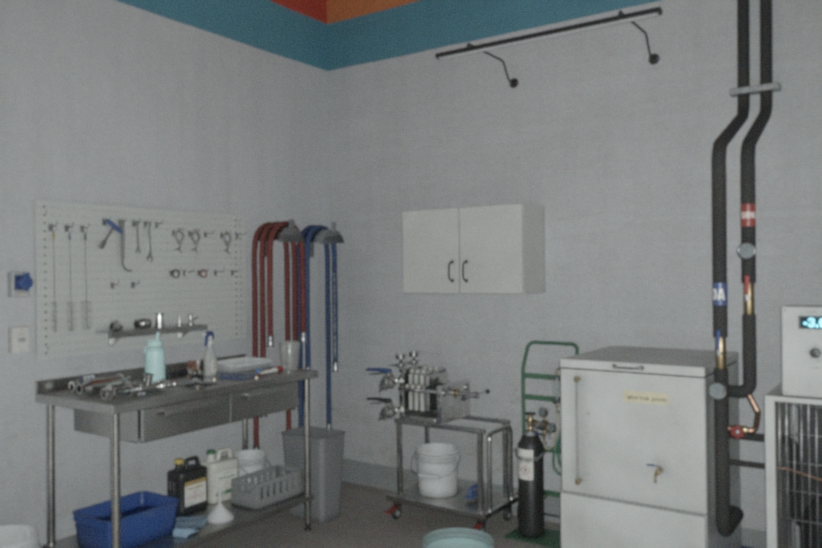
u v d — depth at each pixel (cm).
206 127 433.2
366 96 503.3
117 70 385.6
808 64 354.4
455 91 463.8
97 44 376.4
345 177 514.2
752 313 303.8
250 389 380.5
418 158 479.9
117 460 319.3
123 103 388.3
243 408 376.0
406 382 441.6
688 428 309.2
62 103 360.8
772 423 291.4
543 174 430.9
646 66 397.1
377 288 499.4
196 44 427.8
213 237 433.0
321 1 517.8
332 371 508.5
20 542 302.2
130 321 387.1
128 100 390.7
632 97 401.4
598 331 413.1
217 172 439.7
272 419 475.5
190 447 422.1
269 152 475.0
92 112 373.7
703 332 381.8
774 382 363.5
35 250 346.7
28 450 346.0
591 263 415.0
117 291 381.0
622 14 346.6
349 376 513.7
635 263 401.2
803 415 342.4
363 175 505.3
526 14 436.2
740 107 363.8
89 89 372.5
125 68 389.5
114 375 380.3
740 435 295.3
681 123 387.1
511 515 433.6
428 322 476.6
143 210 394.1
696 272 383.5
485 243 418.8
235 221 446.9
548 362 430.1
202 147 430.6
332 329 522.0
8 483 338.5
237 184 452.5
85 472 369.3
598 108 412.1
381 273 497.4
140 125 396.6
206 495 398.4
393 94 490.6
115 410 315.0
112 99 383.0
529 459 400.8
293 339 475.9
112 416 318.8
